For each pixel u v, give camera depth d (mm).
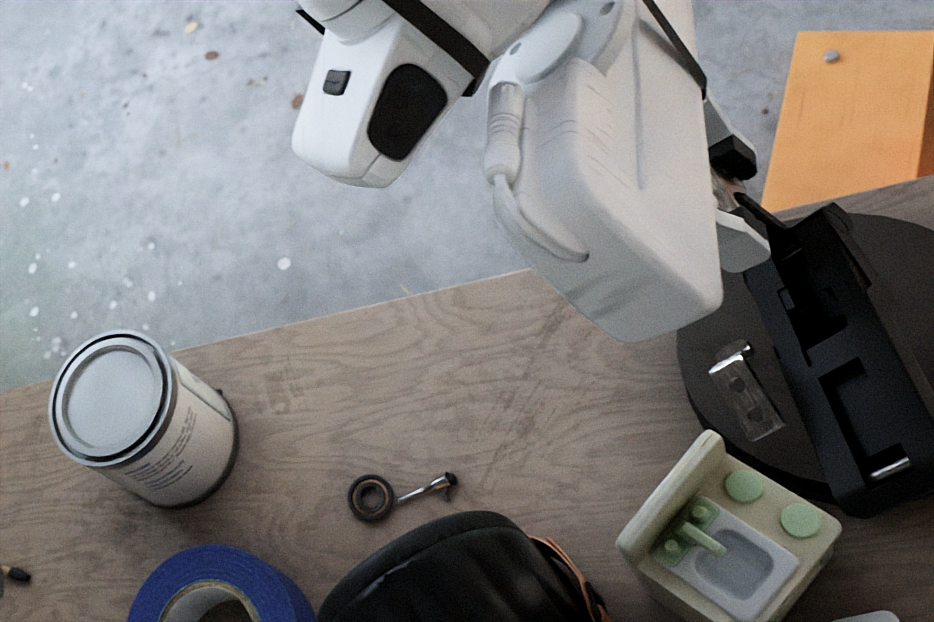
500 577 572
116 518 900
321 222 1967
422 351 820
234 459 862
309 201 2002
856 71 1571
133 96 2378
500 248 1759
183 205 2162
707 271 346
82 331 2157
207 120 2229
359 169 367
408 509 773
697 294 338
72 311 2195
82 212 2304
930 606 595
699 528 585
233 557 777
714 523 583
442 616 564
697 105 403
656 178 358
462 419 781
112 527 898
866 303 389
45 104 2525
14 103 2587
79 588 889
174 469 811
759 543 568
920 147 1362
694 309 341
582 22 389
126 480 812
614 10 378
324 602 611
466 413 781
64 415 821
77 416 817
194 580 785
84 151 2384
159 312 2075
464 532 587
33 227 2364
